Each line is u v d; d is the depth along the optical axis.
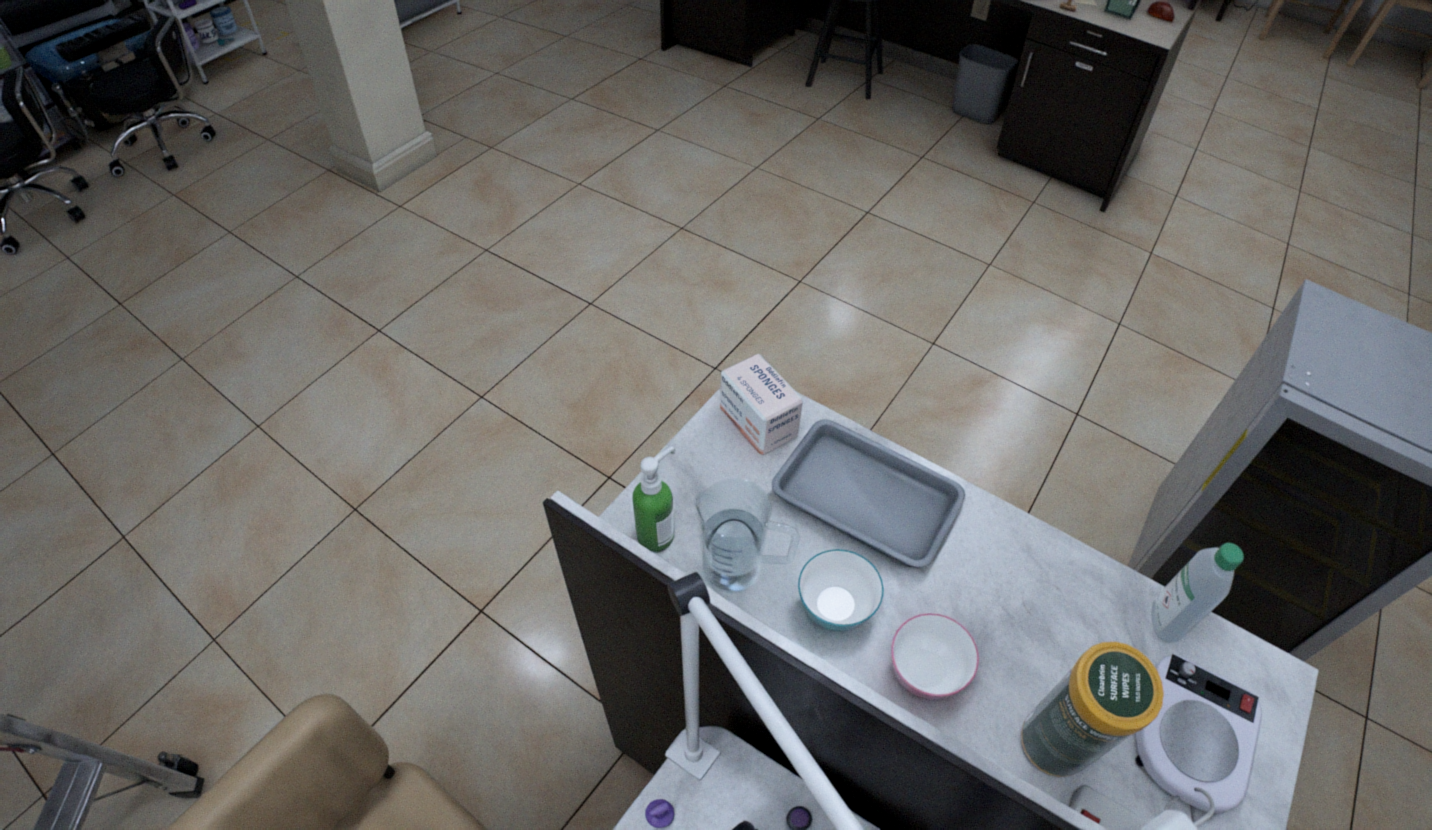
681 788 1.063
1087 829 0.767
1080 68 2.920
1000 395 2.547
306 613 2.027
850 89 3.827
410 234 3.058
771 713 0.581
